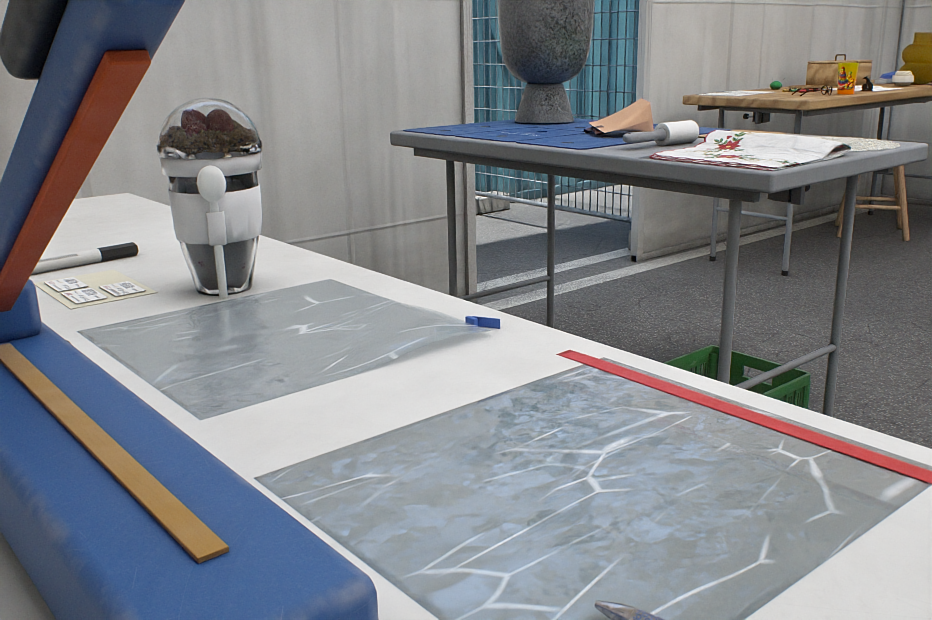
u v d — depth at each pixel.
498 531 0.449
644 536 0.442
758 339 2.980
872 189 4.960
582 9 2.488
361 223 3.055
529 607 0.389
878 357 2.792
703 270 3.876
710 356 2.411
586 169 1.963
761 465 0.513
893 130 5.324
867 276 3.729
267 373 0.672
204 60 2.587
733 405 0.596
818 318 3.189
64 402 0.456
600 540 0.439
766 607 0.385
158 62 2.500
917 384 2.572
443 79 3.152
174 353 0.720
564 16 2.464
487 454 0.533
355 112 2.946
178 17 2.512
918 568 0.411
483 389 0.633
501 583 0.406
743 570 0.412
